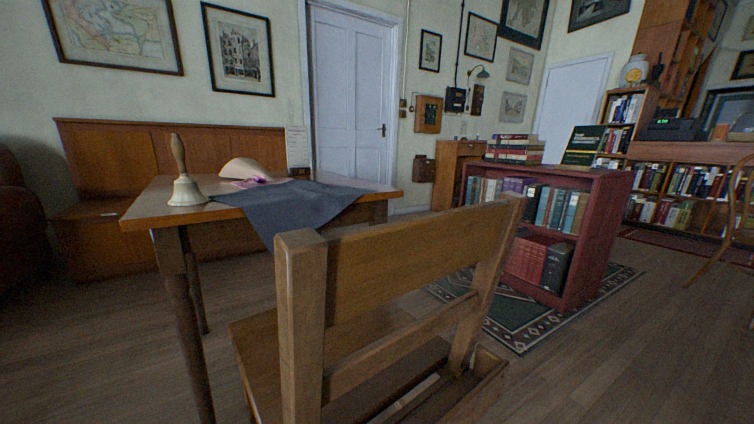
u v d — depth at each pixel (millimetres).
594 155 1340
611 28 3347
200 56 1953
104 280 1669
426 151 3306
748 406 957
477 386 424
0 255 1291
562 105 3917
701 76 5074
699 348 1229
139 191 1947
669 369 1108
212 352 1135
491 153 1813
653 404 955
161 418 866
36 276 1696
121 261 1659
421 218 289
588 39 3556
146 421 855
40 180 1708
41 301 1447
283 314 221
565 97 3871
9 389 950
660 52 2916
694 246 2490
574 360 1142
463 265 382
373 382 493
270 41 2152
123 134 1818
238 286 1641
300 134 1131
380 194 820
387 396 466
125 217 510
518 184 1567
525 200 398
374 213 886
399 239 270
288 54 2243
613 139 3164
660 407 945
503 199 396
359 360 315
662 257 2239
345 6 2360
